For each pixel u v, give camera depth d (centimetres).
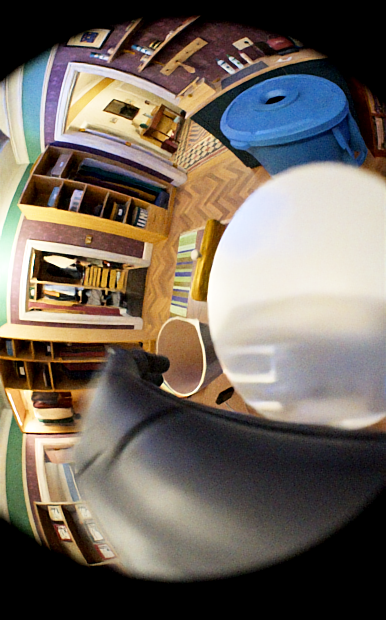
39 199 151.4
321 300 6.2
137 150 162.2
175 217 233.2
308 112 16.5
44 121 58.2
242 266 10.4
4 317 141.6
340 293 5.4
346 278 5.1
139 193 211.8
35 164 104.4
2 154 51.5
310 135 22.1
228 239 11.4
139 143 231.0
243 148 44.7
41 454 92.8
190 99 55.6
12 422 109.9
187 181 216.7
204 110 63.5
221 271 11.8
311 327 6.5
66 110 58.2
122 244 252.5
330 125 14.0
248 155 104.7
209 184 176.8
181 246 213.1
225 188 155.5
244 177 134.1
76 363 174.8
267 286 8.9
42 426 140.3
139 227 223.2
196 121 76.1
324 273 6.1
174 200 241.3
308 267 6.8
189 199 208.4
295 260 7.5
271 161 49.4
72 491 184.6
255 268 9.6
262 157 51.0
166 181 226.7
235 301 10.7
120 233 235.6
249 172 128.5
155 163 181.9
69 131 97.0
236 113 41.7
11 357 116.9
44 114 47.9
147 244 279.4
